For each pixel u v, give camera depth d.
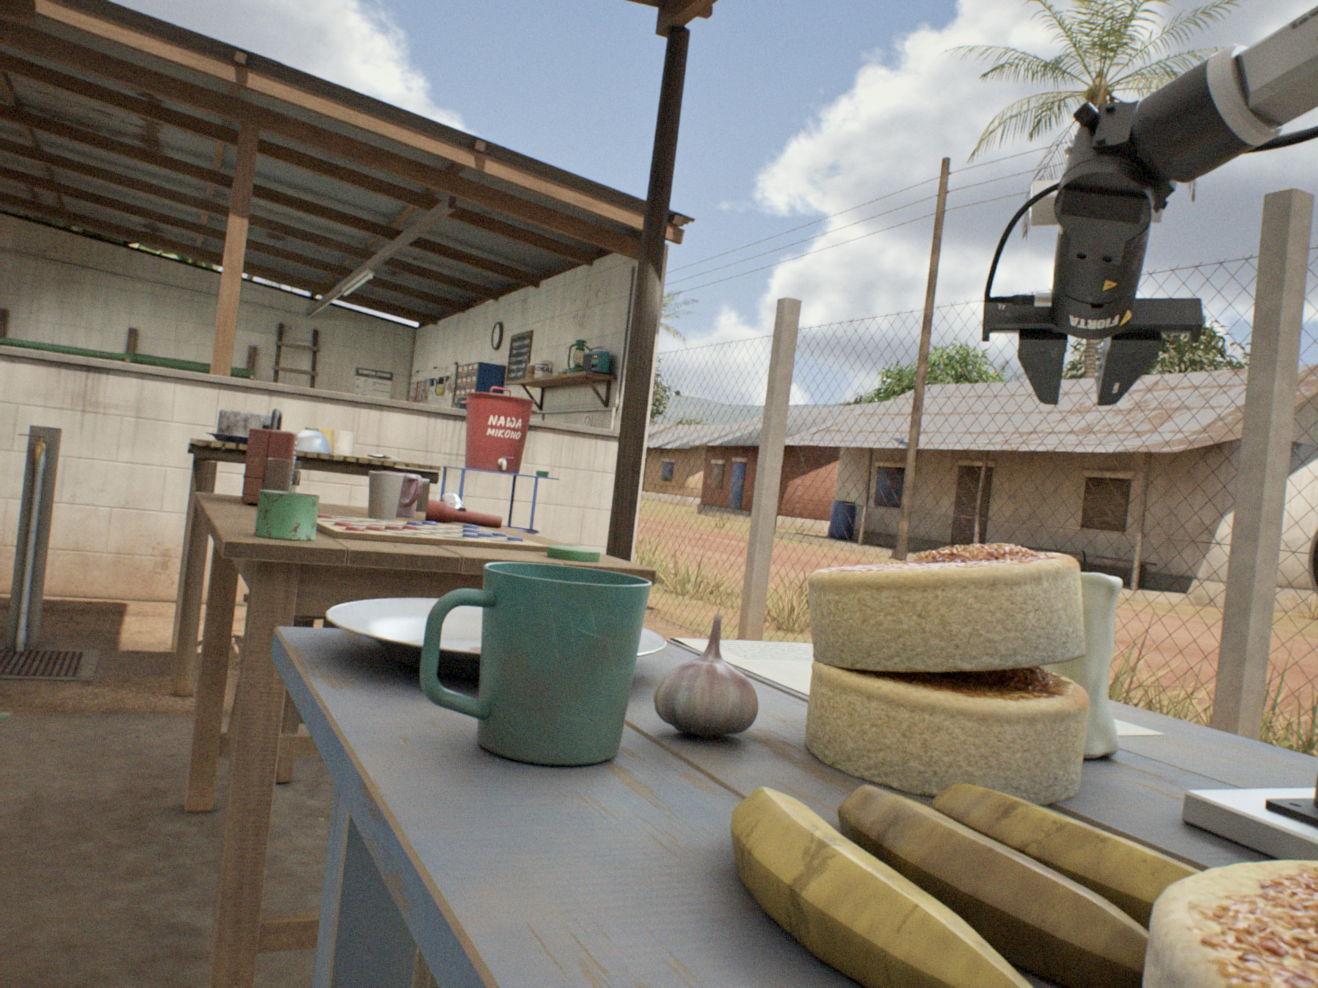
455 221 7.371
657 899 0.346
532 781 0.461
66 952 1.677
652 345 3.655
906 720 0.517
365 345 11.915
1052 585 0.531
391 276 9.955
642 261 3.644
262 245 9.386
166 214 9.025
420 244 7.785
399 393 12.107
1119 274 0.686
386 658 0.703
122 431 5.149
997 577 0.518
